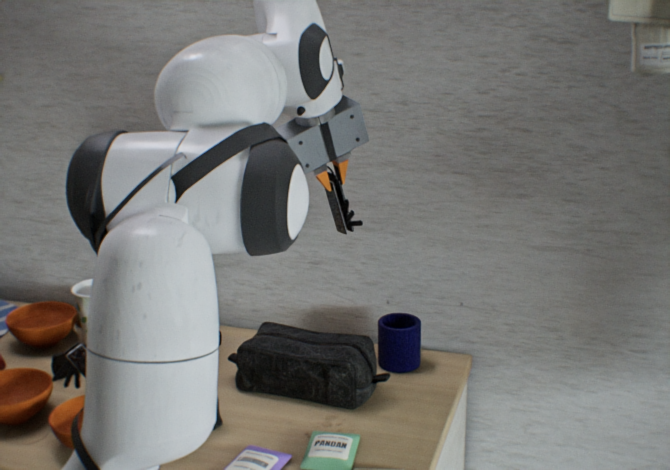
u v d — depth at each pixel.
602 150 1.495
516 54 1.482
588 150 1.501
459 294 1.644
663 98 1.444
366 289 1.690
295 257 1.707
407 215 1.621
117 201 0.840
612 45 1.439
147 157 0.848
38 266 1.869
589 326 1.599
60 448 1.393
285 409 1.491
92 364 0.800
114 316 0.778
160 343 0.778
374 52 1.542
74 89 1.715
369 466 1.342
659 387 1.602
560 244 1.565
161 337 0.778
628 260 1.543
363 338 1.522
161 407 0.787
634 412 1.629
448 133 1.554
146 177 0.837
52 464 1.355
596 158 1.502
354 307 1.708
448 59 1.513
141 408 0.784
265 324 1.587
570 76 1.471
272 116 0.979
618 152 1.490
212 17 1.598
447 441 1.516
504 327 1.642
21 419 1.436
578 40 1.450
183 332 0.785
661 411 1.615
